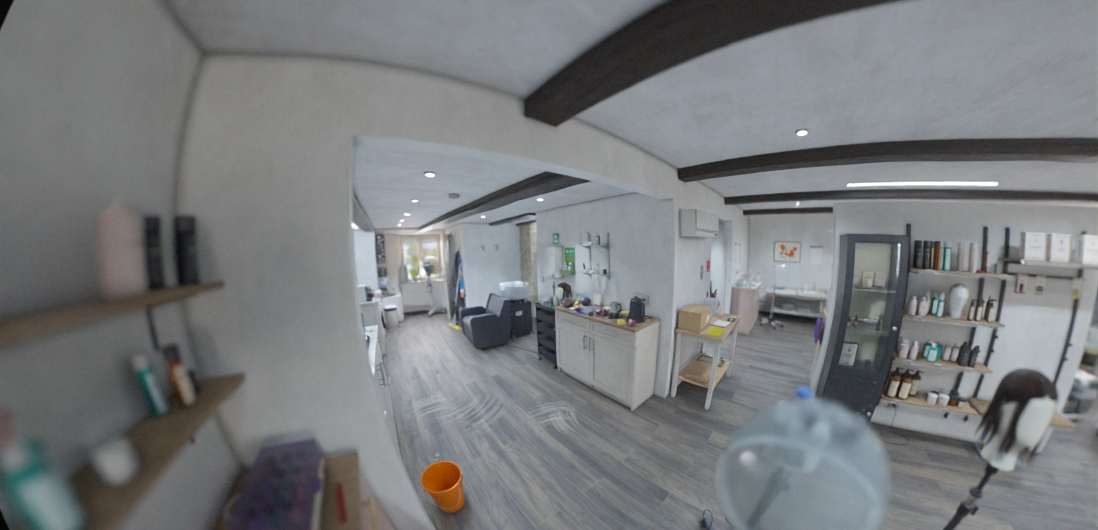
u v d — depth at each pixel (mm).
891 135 717
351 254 703
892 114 564
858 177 1510
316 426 565
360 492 523
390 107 696
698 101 1010
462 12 501
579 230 3139
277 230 501
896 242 909
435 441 1701
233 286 404
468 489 1271
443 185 1875
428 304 5977
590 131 1373
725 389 2301
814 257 3841
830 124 883
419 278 5989
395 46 570
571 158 1289
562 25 601
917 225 891
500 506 1164
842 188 1964
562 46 705
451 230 5505
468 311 4179
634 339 2090
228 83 288
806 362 2443
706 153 1707
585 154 1356
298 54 422
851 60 427
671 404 2204
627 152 1623
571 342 2789
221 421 324
